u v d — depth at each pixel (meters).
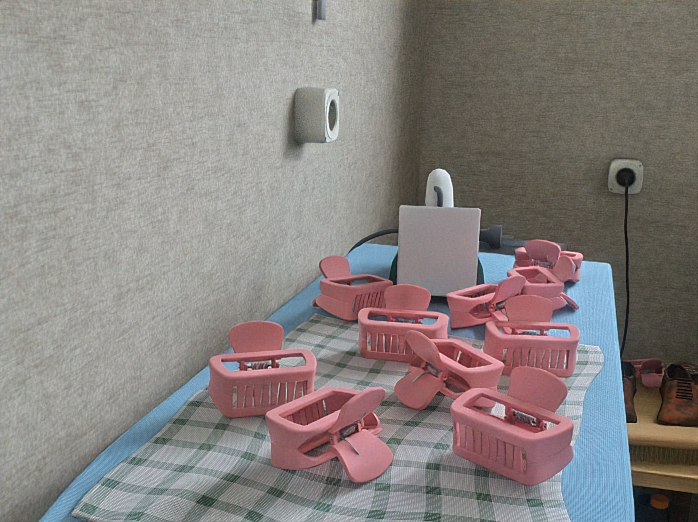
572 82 1.835
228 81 0.883
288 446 0.566
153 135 0.739
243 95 0.925
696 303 1.866
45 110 0.587
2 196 0.550
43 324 0.606
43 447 0.617
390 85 1.607
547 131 1.871
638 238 1.869
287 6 1.033
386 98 1.584
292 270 1.137
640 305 1.899
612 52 1.800
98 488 0.552
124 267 0.710
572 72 1.830
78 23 0.615
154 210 0.752
